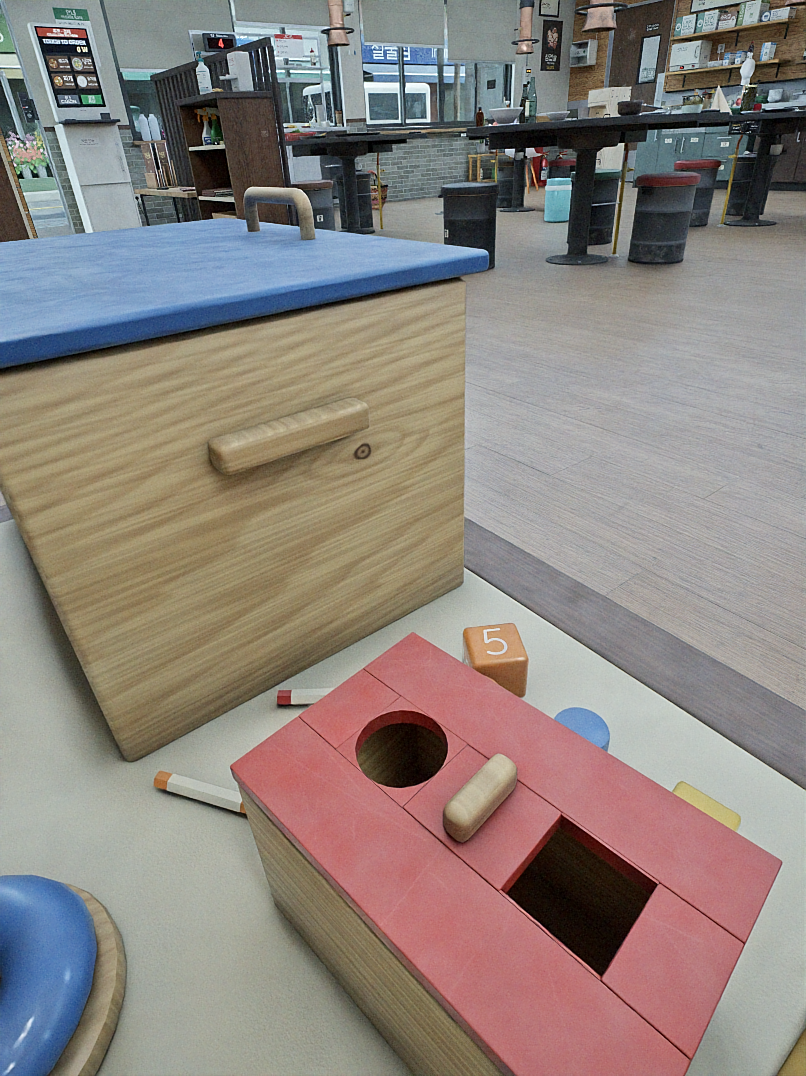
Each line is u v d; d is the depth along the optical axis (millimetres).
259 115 3591
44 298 330
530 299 2925
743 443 1497
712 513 1232
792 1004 277
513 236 4822
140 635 366
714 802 324
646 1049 176
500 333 2439
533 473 1414
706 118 3082
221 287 334
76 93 5603
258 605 412
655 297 2843
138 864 345
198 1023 281
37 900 291
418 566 498
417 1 7373
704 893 211
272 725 424
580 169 3490
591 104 4358
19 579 587
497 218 5956
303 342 354
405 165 8179
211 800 368
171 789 377
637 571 1081
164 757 406
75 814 373
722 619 966
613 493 1318
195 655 397
